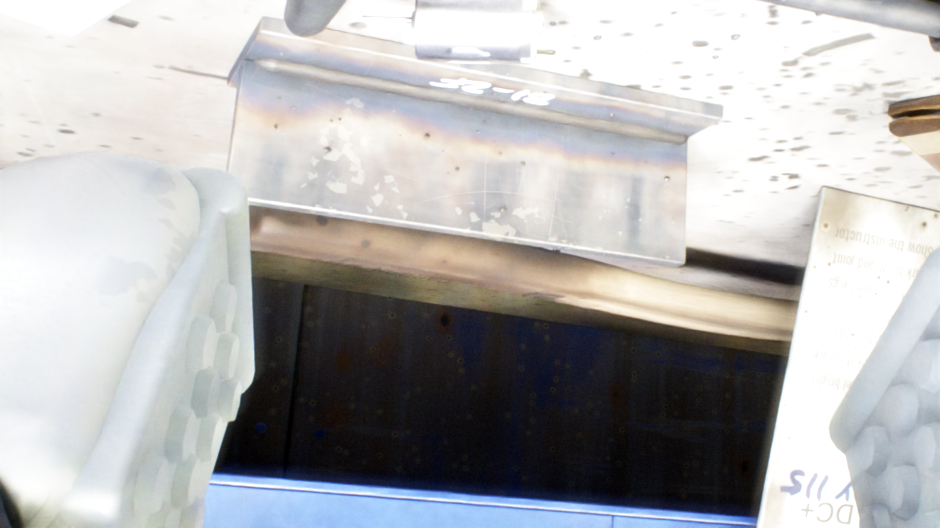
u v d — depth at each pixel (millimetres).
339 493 433
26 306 53
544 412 1016
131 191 58
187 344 56
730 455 1088
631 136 425
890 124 401
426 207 392
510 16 323
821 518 497
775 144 450
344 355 952
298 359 937
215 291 61
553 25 360
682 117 413
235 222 61
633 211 418
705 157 468
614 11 350
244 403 909
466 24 324
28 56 406
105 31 383
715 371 1102
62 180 59
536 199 406
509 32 324
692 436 1075
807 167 473
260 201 374
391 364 967
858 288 500
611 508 479
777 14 347
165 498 56
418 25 325
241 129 377
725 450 1086
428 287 714
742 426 1101
